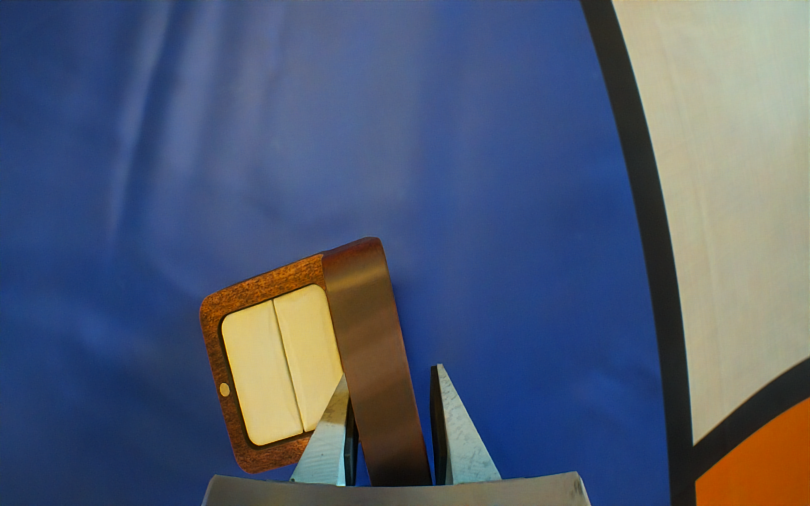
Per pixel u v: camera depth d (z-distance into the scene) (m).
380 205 0.190
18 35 0.176
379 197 0.189
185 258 0.187
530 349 0.195
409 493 0.066
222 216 0.187
